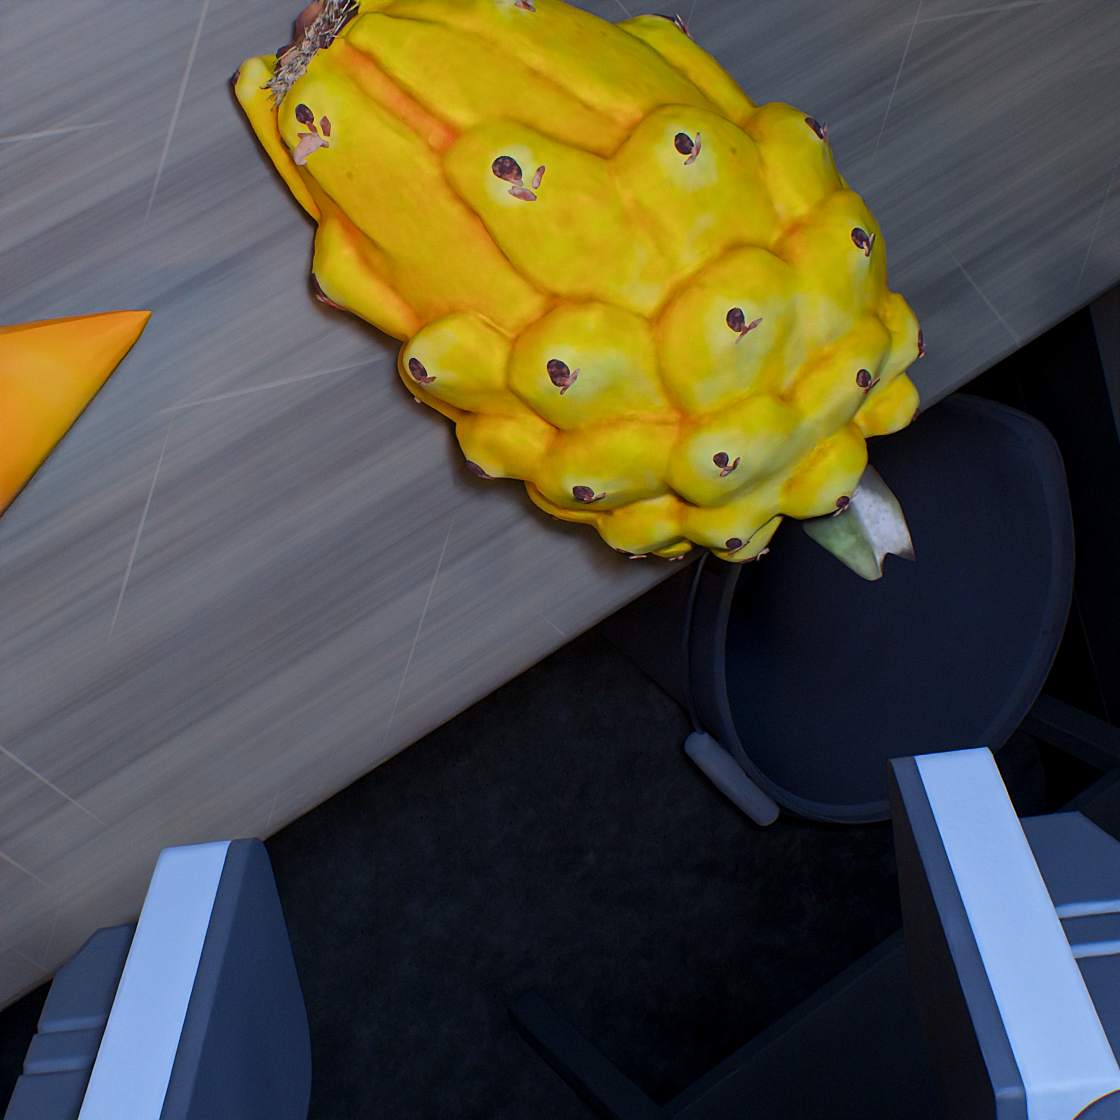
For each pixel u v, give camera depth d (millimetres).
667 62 287
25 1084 128
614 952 1545
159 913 136
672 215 269
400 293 286
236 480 320
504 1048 1518
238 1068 129
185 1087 118
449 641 345
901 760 137
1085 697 1598
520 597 350
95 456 308
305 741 337
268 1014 140
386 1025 1462
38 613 310
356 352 324
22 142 291
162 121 300
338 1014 1440
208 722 328
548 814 1483
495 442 290
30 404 263
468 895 1468
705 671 1209
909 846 133
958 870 125
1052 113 379
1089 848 131
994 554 1343
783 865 1604
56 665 313
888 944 1440
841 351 279
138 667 320
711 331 269
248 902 139
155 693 322
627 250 270
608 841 1516
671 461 280
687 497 283
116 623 316
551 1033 1466
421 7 277
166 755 326
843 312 278
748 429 275
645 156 269
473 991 1491
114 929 142
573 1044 1449
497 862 1472
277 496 324
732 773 1226
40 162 293
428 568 340
